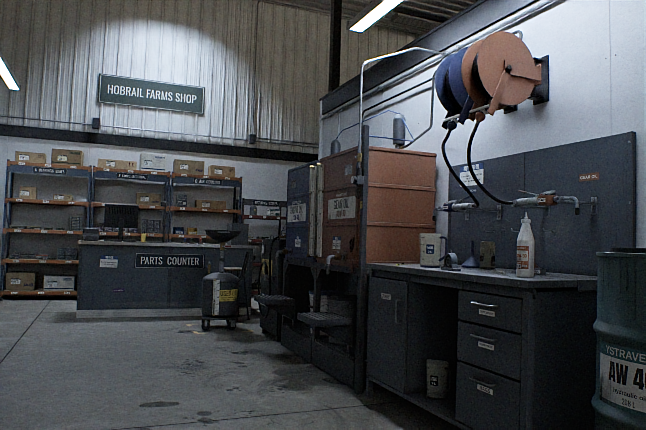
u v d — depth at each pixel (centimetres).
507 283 233.5
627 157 254.0
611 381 185.1
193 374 396.3
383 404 337.3
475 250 357.9
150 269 673.4
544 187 303.4
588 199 274.7
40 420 284.0
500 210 336.5
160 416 300.1
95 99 876.9
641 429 171.4
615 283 185.7
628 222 251.9
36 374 376.6
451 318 326.3
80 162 822.0
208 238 893.1
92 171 871.6
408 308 314.5
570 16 293.8
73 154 818.9
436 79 321.7
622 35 262.3
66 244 852.4
